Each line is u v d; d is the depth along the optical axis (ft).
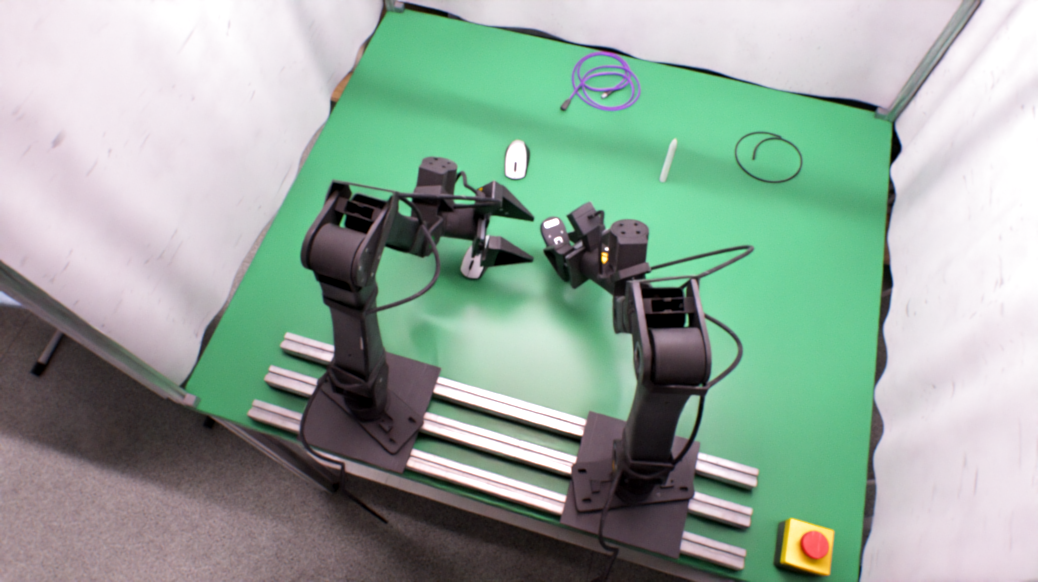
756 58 4.780
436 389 3.852
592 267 3.692
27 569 6.314
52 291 2.869
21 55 2.444
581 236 3.975
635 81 4.980
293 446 5.295
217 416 3.909
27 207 2.634
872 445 6.800
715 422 3.860
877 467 3.702
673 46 4.913
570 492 3.579
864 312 4.156
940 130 4.055
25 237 2.650
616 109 4.847
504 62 5.068
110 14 2.790
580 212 3.602
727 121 4.813
